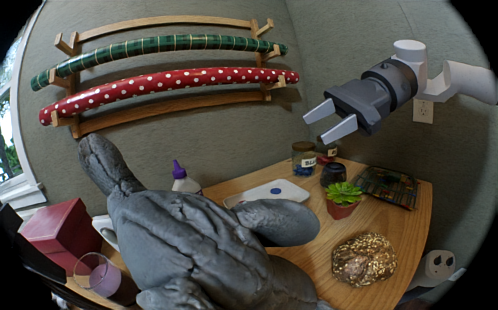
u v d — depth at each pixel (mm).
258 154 552
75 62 138
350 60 379
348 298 78
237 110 471
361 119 157
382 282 76
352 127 178
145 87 250
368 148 435
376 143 402
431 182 222
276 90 529
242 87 460
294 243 103
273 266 77
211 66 394
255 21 383
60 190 212
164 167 395
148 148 362
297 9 424
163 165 393
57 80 123
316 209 296
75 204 164
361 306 54
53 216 101
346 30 325
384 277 79
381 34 232
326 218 261
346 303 71
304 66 562
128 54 214
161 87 271
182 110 388
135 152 345
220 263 51
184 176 277
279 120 566
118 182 91
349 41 342
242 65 440
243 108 480
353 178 354
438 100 110
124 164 106
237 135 492
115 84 213
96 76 235
